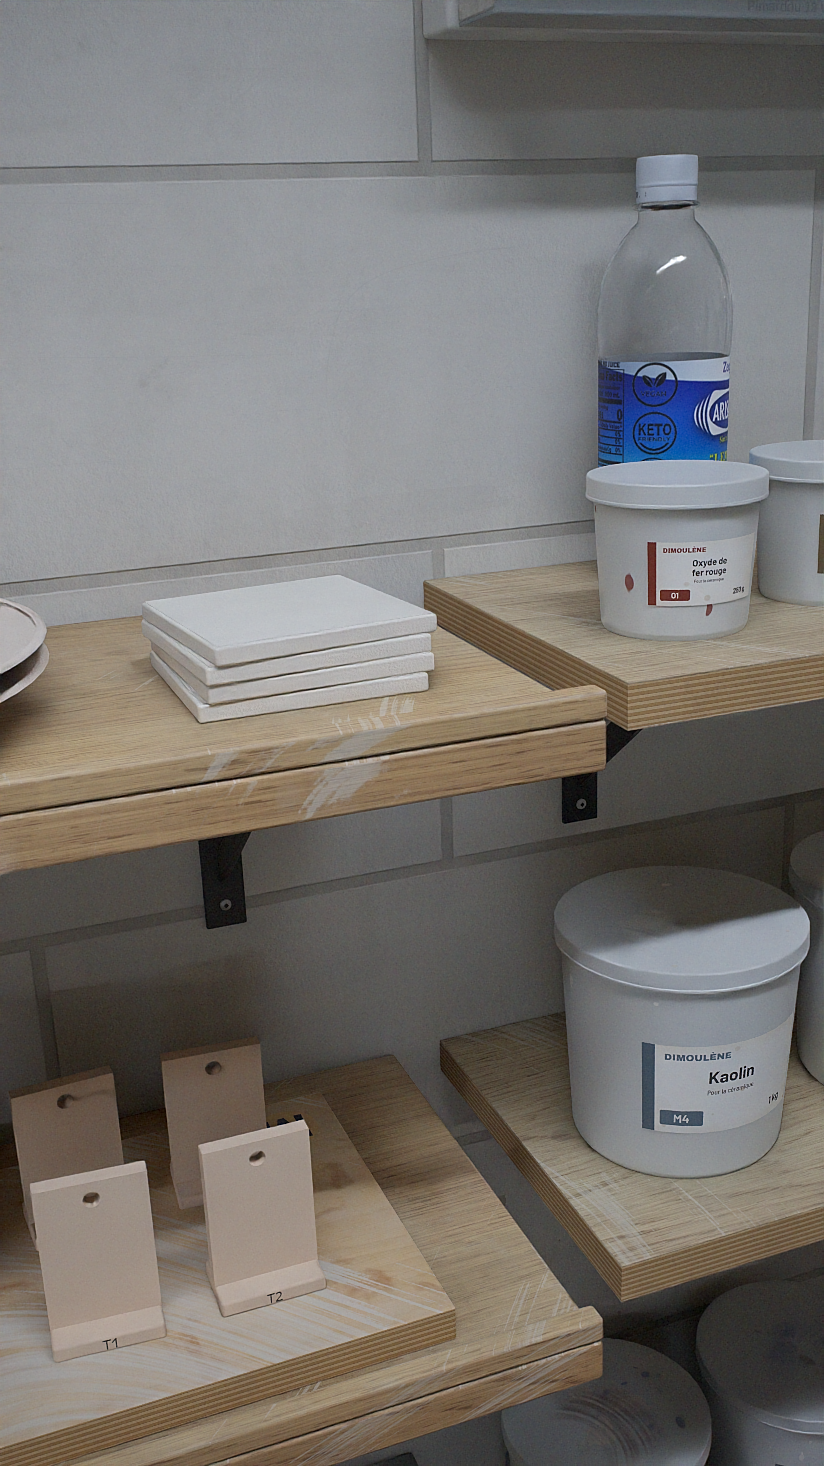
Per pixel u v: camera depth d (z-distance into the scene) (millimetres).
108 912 816
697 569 661
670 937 763
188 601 648
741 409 871
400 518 812
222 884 830
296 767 524
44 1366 634
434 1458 1024
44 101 686
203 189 724
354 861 864
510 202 782
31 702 619
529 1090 862
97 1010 831
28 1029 819
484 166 772
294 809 528
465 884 897
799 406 885
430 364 792
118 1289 648
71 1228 632
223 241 734
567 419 831
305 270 753
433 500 816
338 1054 899
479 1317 679
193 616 620
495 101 764
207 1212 655
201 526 772
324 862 857
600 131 789
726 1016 735
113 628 743
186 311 738
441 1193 770
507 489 830
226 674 575
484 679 626
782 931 764
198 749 512
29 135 688
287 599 645
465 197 773
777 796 965
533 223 790
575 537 855
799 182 841
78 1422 603
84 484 744
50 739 569
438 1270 711
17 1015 814
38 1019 820
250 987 863
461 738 545
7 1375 630
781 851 980
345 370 776
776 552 735
